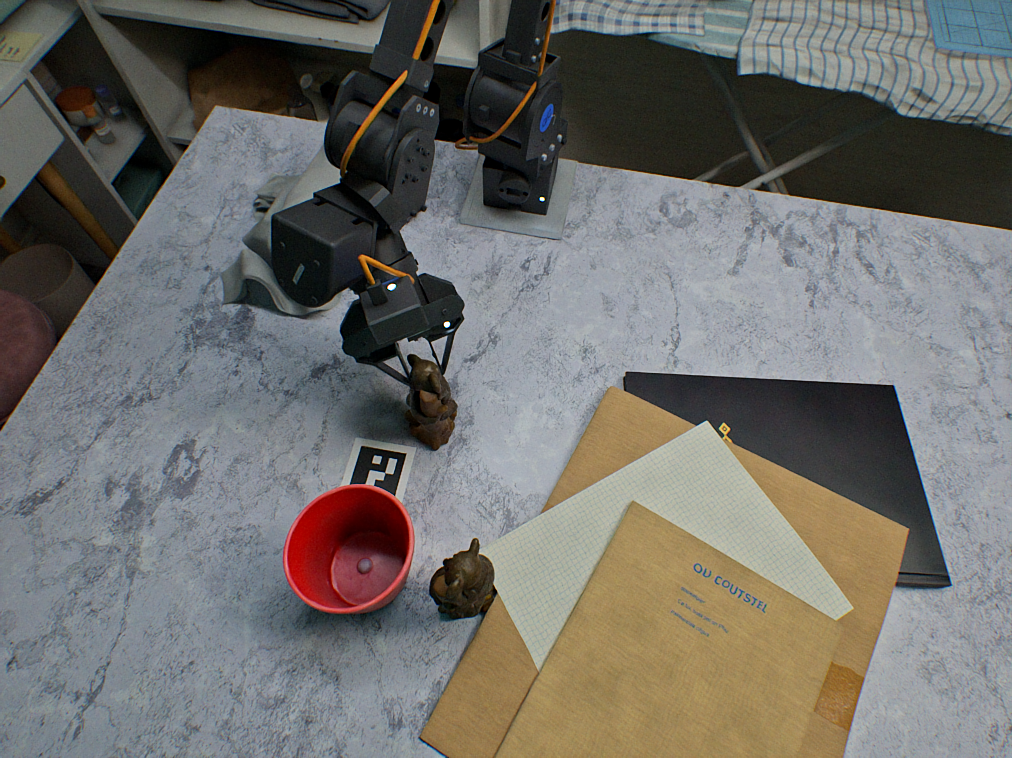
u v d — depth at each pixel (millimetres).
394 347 573
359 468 657
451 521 631
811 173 1686
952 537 627
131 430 676
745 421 672
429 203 842
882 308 764
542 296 768
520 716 540
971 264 798
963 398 704
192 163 875
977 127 1037
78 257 1859
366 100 513
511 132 681
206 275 780
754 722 540
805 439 662
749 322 752
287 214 484
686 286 778
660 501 623
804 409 679
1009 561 616
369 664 566
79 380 706
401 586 548
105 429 677
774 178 1358
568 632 572
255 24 1242
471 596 509
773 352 732
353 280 519
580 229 822
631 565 590
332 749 534
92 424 679
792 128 1376
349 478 652
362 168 495
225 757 530
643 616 575
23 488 644
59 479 649
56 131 1271
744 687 552
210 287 771
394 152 479
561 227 804
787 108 1541
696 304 764
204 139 899
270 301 761
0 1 1282
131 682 557
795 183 1725
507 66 643
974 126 1036
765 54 1027
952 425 688
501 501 641
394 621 584
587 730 536
